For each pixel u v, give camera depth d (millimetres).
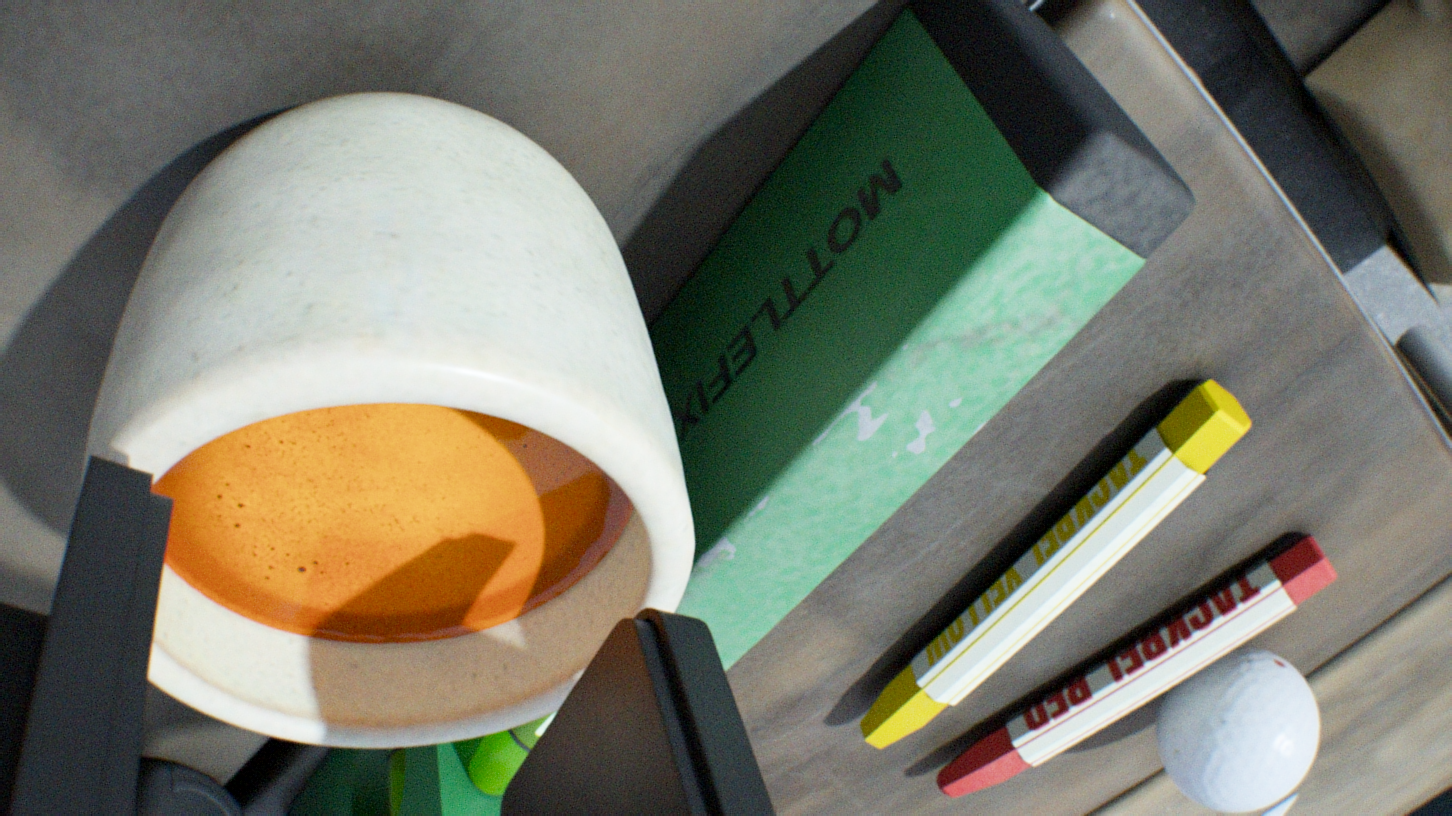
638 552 120
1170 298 184
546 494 121
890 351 120
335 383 85
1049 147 108
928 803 311
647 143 144
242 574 120
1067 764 315
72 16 114
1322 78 972
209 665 114
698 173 149
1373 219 1326
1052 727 267
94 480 74
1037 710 272
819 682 248
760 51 138
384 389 87
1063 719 266
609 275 114
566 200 117
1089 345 188
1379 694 344
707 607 143
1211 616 252
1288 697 256
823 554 140
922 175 123
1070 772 320
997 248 111
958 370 122
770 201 147
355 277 91
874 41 140
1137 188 108
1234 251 179
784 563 140
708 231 156
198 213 104
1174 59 155
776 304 139
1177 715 268
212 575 118
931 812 317
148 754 219
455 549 125
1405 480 247
